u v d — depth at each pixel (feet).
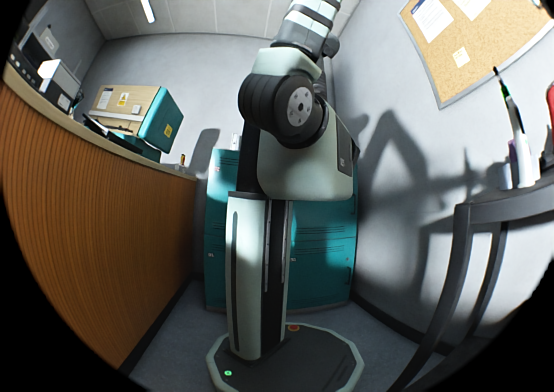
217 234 2.812
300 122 0.886
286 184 1.103
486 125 1.229
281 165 1.117
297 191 1.089
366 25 4.193
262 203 1.365
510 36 0.598
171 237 2.558
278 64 0.786
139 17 4.479
